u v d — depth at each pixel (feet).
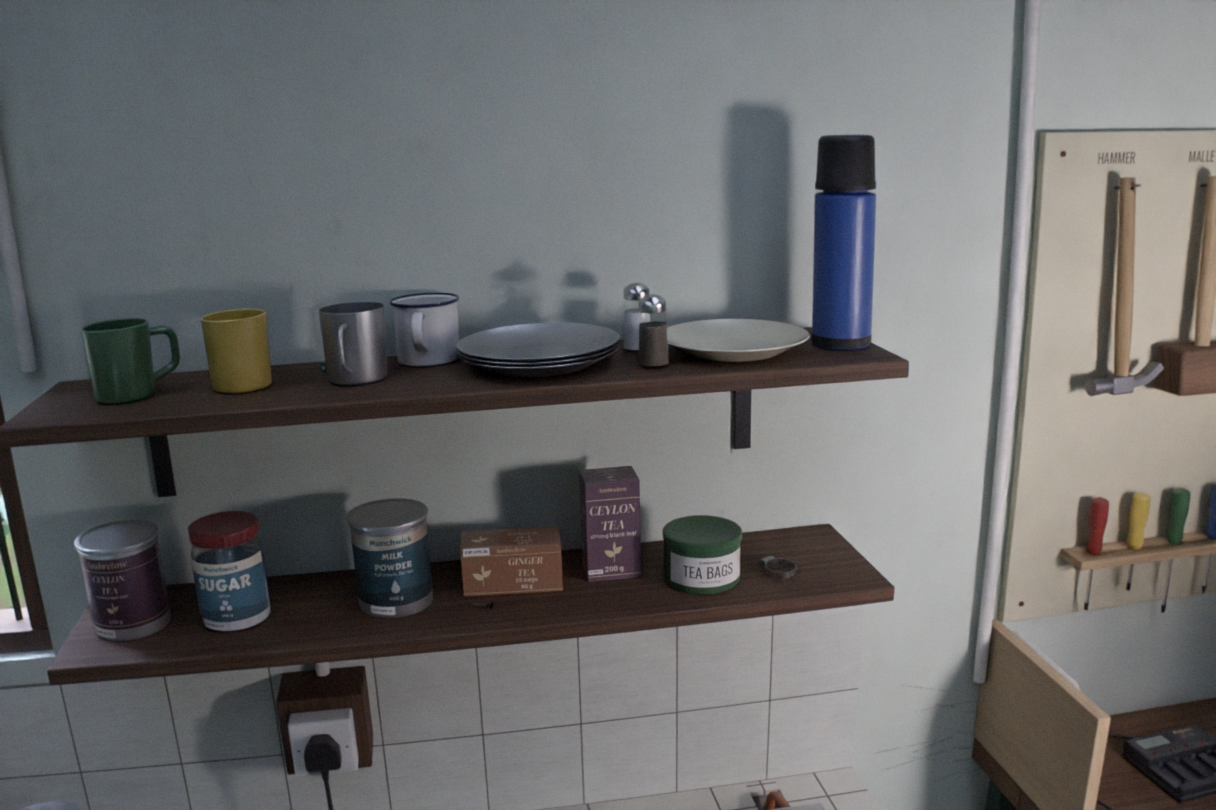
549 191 4.339
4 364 4.210
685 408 4.698
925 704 5.367
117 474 4.411
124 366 3.792
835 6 4.284
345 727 4.456
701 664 5.058
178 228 4.163
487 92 4.189
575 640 4.919
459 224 4.324
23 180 4.019
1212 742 5.065
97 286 4.179
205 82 4.020
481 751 5.021
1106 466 5.046
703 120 4.345
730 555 4.266
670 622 4.159
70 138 4.002
